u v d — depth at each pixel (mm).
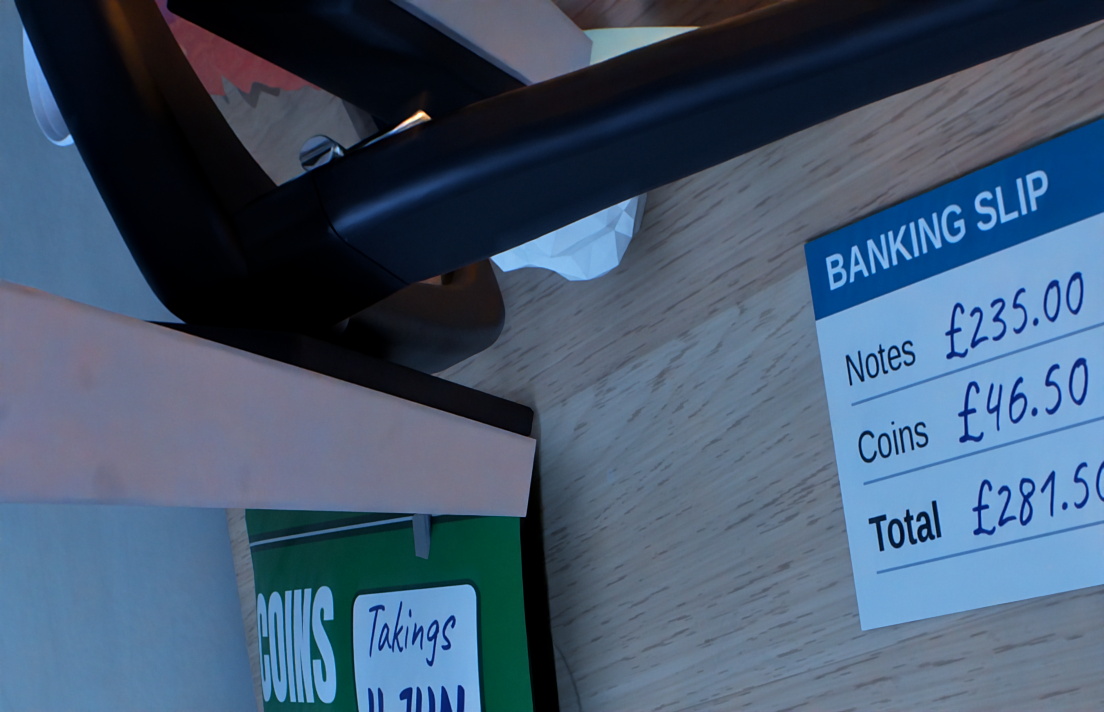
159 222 130
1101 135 494
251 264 130
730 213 616
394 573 746
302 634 800
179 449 115
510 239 135
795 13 128
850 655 595
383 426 135
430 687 726
